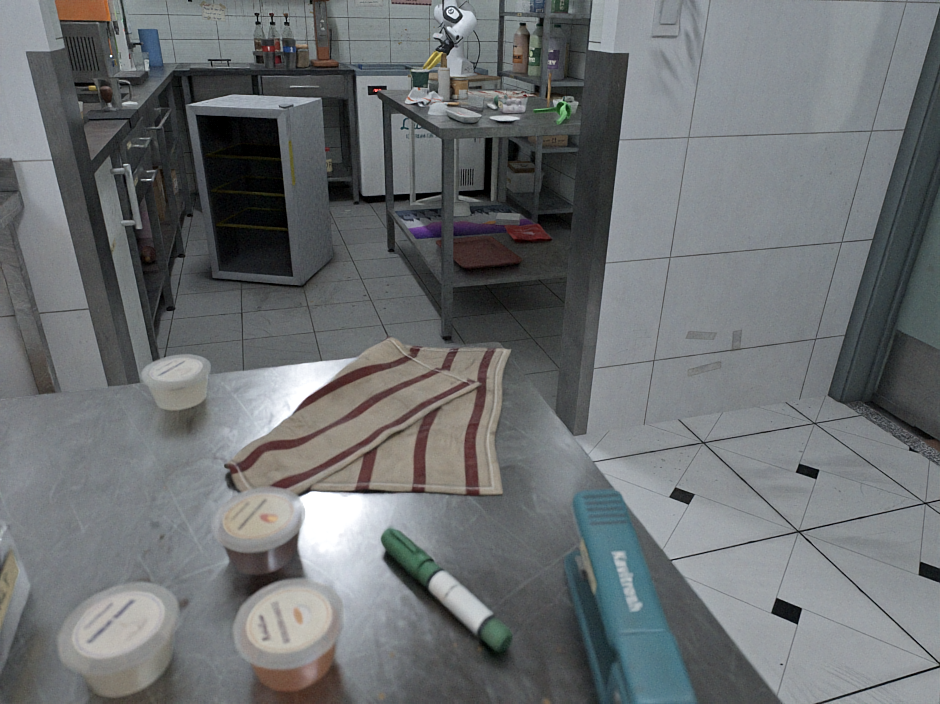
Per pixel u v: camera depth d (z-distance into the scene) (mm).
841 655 1534
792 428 2372
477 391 752
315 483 602
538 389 2583
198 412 705
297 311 3198
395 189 4959
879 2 1939
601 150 1894
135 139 2532
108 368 1747
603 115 1862
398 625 467
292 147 3198
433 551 531
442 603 485
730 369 2381
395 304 3295
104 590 490
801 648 1549
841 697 1439
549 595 494
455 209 3741
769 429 2364
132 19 4562
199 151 3235
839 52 1971
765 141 2026
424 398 731
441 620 472
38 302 1633
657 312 2182
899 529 1915
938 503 2020
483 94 3507
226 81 4381
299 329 3021
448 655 446
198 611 475
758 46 1889
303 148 3316
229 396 735
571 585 493
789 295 2313
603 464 2163
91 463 624
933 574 1762
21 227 1554
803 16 1890
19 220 1546
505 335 3005
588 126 1951
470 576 509
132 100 2916
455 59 4067
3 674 428
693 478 2107
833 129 2078
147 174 2718
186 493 589
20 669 431
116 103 2656
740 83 1922
